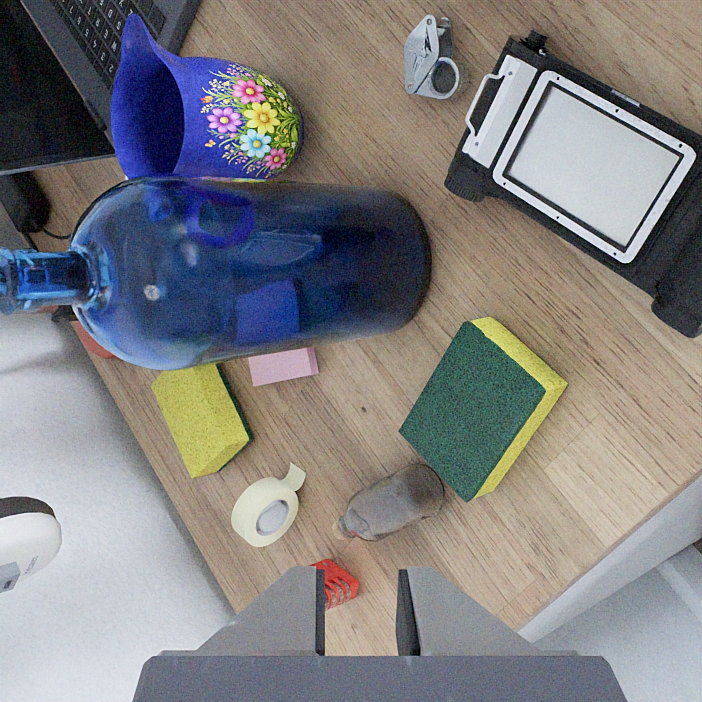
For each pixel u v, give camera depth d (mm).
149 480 893
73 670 718
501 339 538
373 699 133
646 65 474
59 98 845
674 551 1119
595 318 513
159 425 861
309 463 708
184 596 817
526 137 496
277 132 626
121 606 779
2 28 885
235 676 137
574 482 535
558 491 544
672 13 461
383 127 612
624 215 470
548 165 491
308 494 714
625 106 455
